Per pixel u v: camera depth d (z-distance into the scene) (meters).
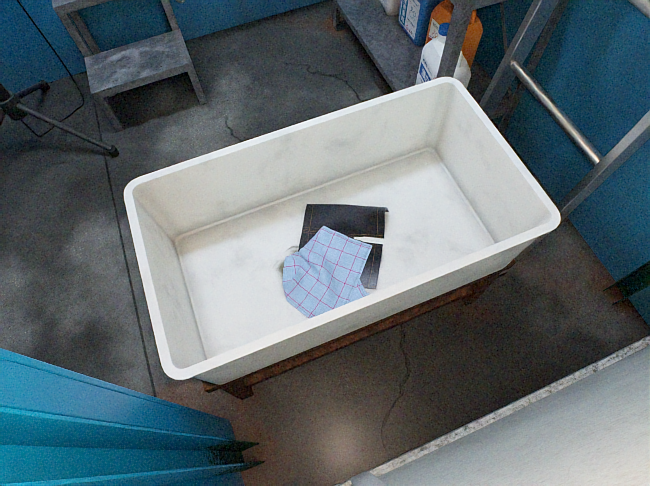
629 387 0.665
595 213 1.407
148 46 1.696
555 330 1.362
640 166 1.182
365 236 1.183
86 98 1.882
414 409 1.270
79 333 1.403
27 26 1.700
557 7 1.210
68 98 1.886
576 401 0.800
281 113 1.804
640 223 1.250
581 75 1.261
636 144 0.866
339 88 1.859
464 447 0.904
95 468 0.476
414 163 1.290
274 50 1.980
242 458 1.210
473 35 1.489
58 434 0.387
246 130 1.768
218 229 1.208
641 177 1.192
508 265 1.145
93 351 1.375
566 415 0.689
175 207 1.097
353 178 1.272
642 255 1.283
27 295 1.468
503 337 1.357
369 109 1.074
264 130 1.765
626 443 0.370
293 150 1.092
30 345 1.389
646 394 0.544
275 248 1.176
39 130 1.807
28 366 0.439
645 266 1.260
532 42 1.056
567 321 1.374
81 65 1.929
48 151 1.753
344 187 1.258
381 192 1.247
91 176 1.688
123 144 1.756
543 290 1.423
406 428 1.247
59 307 1.445
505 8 1.455
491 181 1.083
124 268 1.504
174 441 0.654
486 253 0.878
